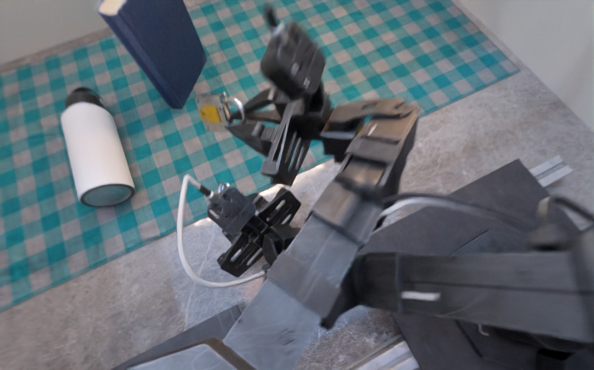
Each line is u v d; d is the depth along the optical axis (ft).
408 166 1.831
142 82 2.111
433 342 1.339
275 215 1.280
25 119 2.012
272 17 0.597
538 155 1.843
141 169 1.855
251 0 2.404
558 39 1.851
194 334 1.370
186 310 1.548
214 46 2.226
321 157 1.862
